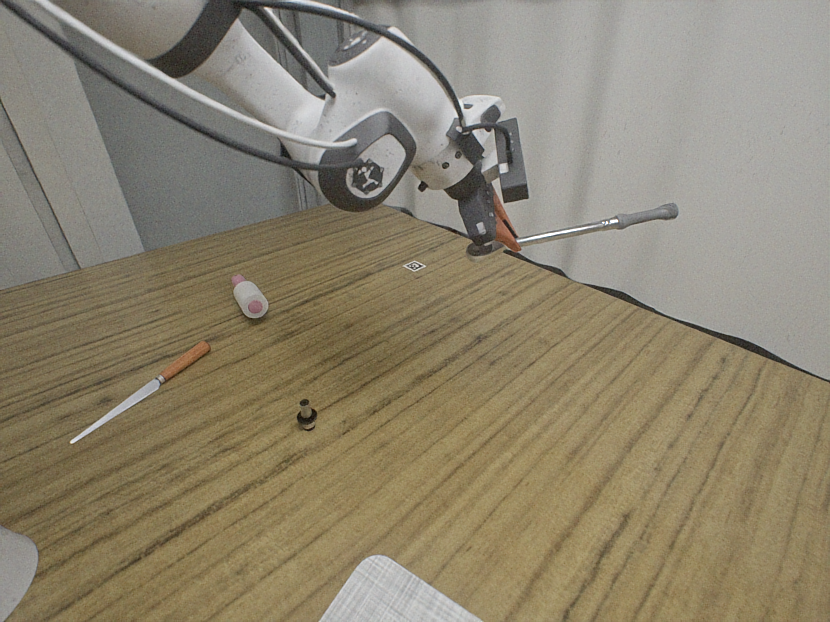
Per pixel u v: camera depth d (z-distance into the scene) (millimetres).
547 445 630
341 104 408
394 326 887
